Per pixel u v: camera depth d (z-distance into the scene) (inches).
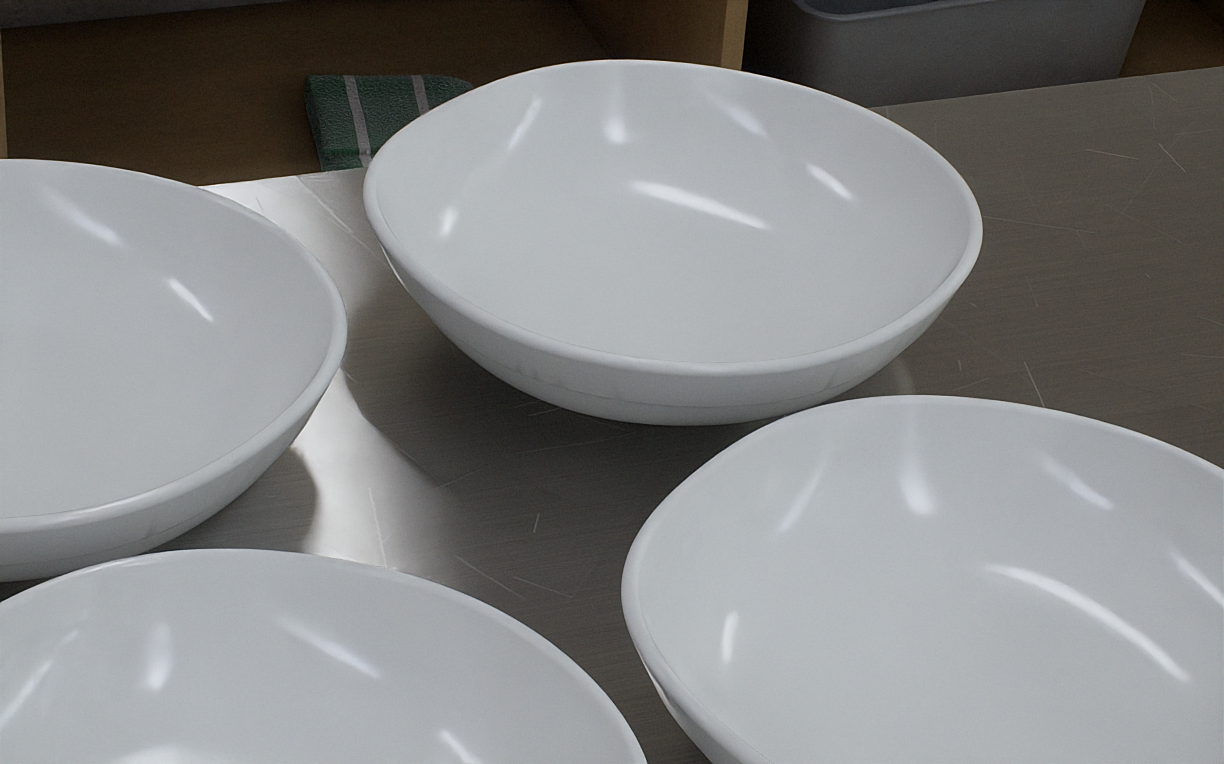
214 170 90.45
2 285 23.72
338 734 19.34
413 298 25.03
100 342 23.38
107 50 96.83
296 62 97.06
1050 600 21.32
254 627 19.57
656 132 26.21
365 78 94.07
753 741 19.57
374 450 23.04
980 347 25.01
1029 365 24.82
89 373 23.02
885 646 20.77
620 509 22.60
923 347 24.94
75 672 19.17
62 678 19.11
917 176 25.08
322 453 22.95
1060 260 26.38
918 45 94.70
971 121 28.59
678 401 22.25
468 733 19.10
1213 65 101.85
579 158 26.01
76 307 23.65
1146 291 26.02
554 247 25.19
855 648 20.72
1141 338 25.32
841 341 24.09
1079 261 26.39
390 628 19.46
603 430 23.51
